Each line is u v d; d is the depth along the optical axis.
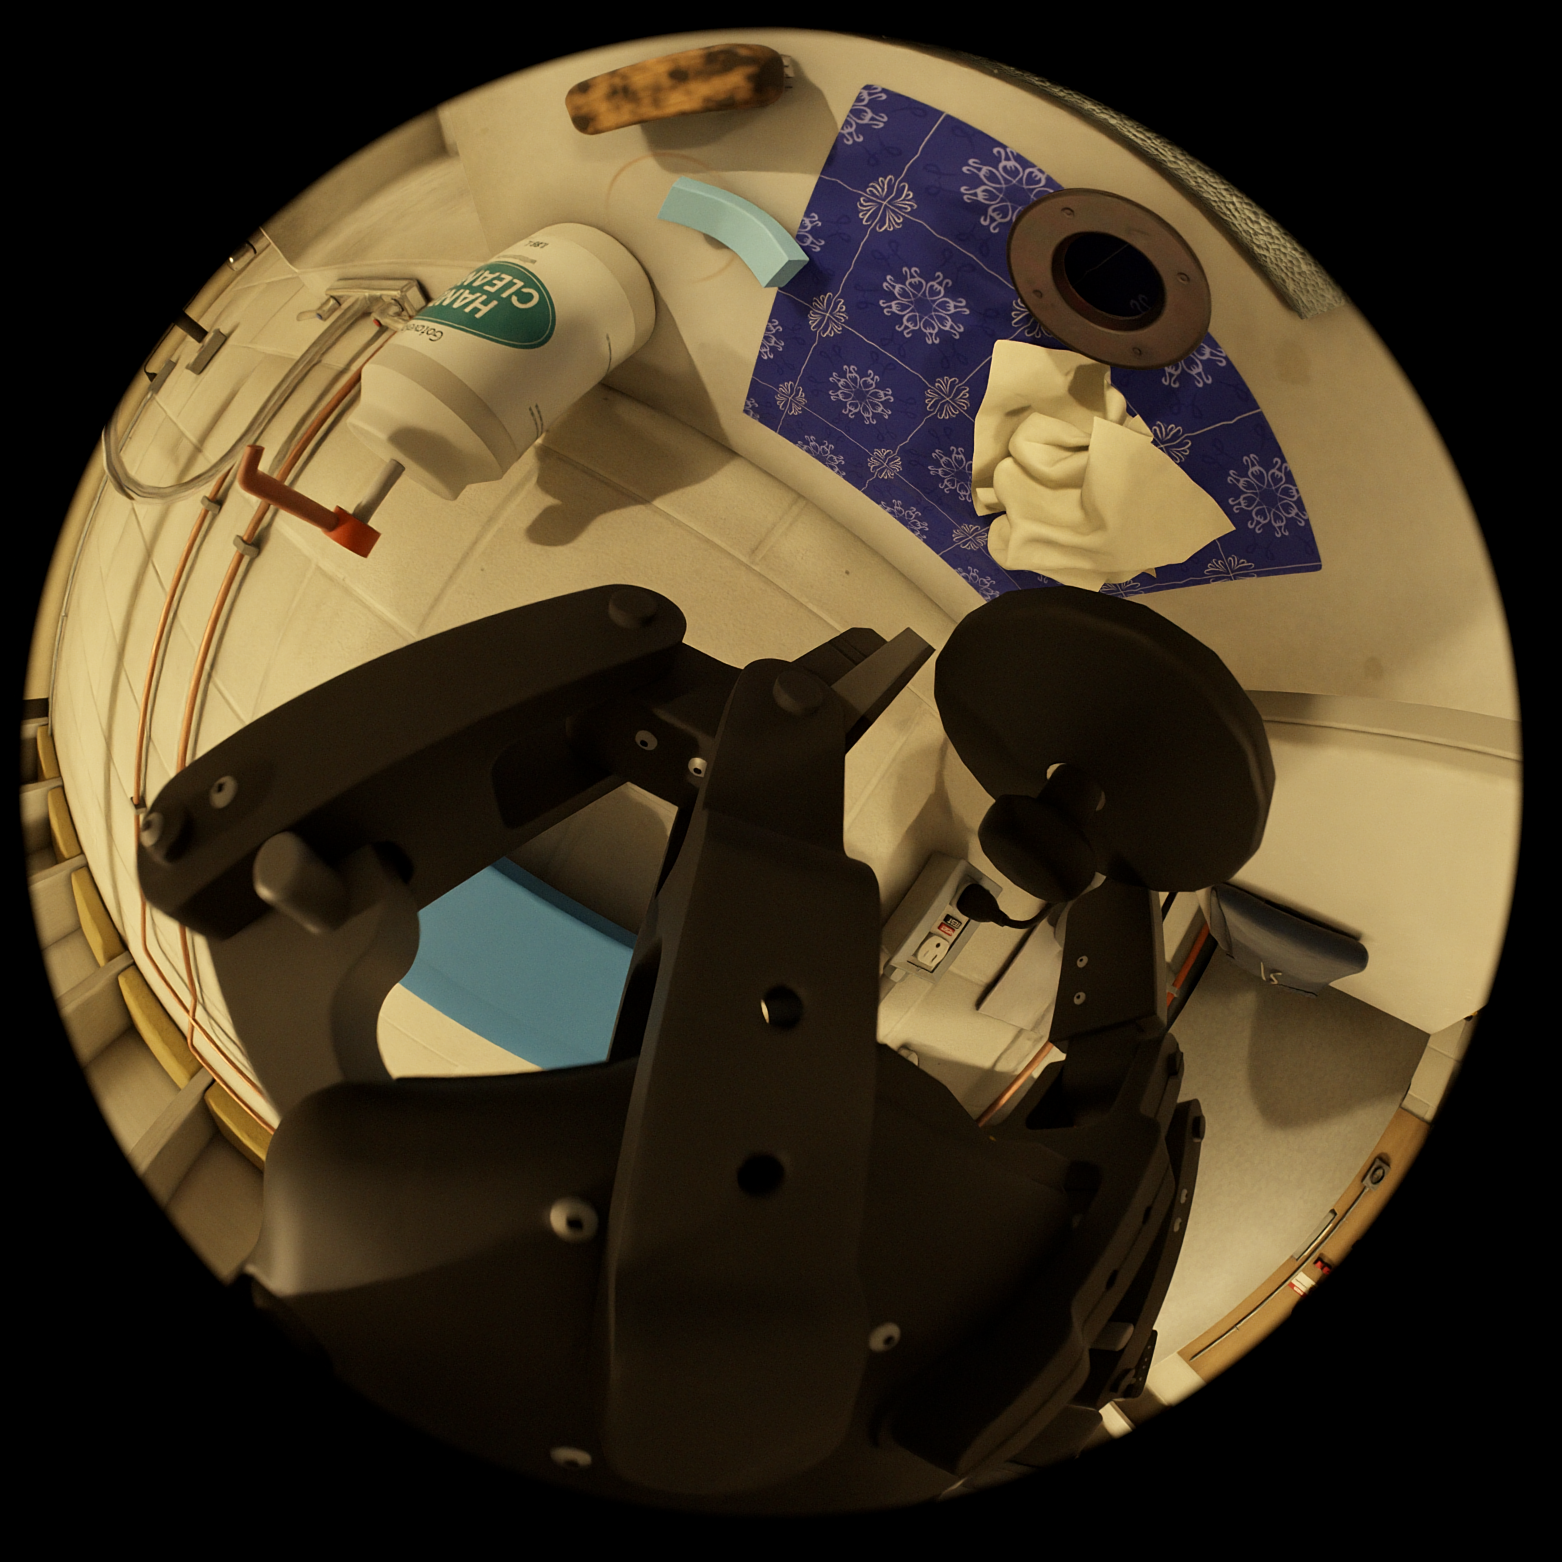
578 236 0.083
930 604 0.355
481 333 0.096
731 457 0.298
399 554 0.246
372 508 0.142
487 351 0.105
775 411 0.223
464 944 0.175
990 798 0.397
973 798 0.393
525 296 0.095
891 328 0.121
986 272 0.068
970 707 0.072
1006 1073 0.495
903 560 0.319
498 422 0.142
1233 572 0.108
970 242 0.057
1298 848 0.177
